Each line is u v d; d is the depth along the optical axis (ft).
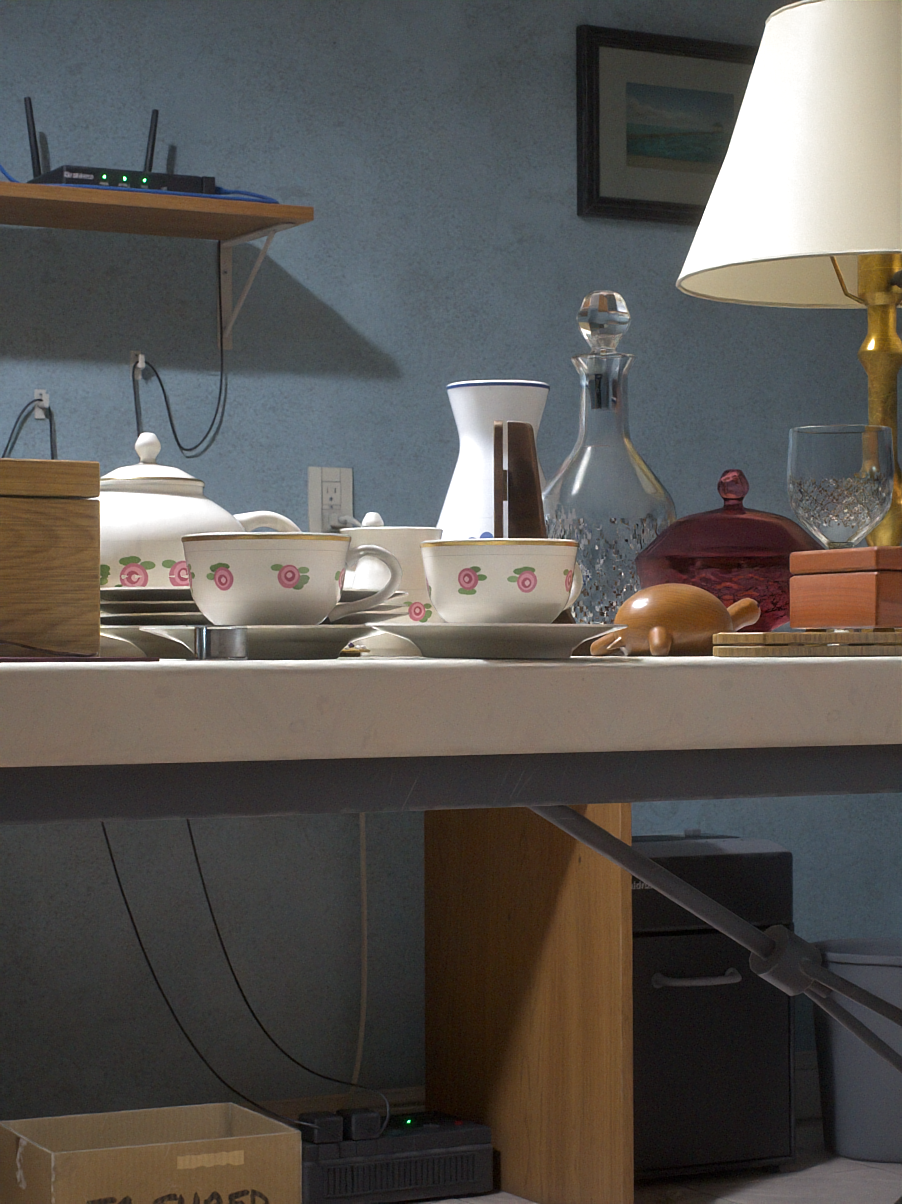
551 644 4.326
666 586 5.303
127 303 12.344
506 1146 12.132
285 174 12.741
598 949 11.455
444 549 4.791
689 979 12.158
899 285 6.639
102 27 12.315
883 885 14.329
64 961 12.128
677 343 13.780
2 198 11.292
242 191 11.929
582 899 11.572
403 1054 12.937
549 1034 11.807
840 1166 12.717
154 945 12.337
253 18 12.679
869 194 6.322
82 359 12.233
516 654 4.313
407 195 13.051
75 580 4.832
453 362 13.152
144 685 3.906
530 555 4.763
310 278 12.792
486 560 4.756
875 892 14.303
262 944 12.596
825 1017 12.958
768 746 4.453
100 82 12.305
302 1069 12.680
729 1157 12.389
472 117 13.234
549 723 4.230
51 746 3.836
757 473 13.999
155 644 5.144
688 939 12.317
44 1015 12.077
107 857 12.237
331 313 12.841
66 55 12.229
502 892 12.180
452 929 12.590
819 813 14.140
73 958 12.149
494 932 12.241
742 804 13.908
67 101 12.226
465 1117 12.468
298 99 12.782
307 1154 11.663
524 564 4.761
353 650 5.725
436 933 12.728
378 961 12.884
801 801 14.087
